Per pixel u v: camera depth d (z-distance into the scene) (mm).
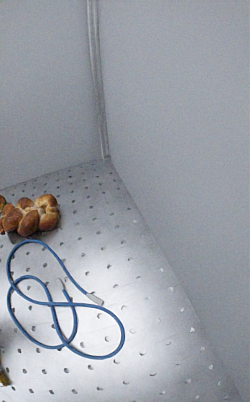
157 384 157
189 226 223
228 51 69
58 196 526
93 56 352
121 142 434
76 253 366
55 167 619
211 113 122
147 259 352
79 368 181
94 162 662
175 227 269
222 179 139
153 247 374
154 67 168
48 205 423
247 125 91
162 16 95
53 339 219
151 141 261
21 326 226
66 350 206
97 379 166
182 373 168
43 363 176
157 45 137
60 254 363
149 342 223
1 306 249
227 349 158
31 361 172
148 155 291
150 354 205
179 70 131
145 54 169
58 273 327
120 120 383
